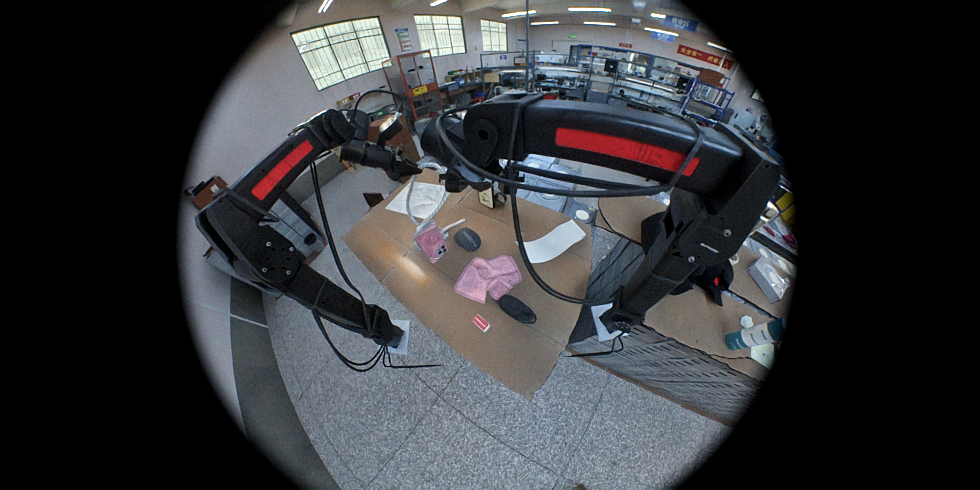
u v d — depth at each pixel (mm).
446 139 167
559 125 131
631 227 566
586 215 688
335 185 3092
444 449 815
